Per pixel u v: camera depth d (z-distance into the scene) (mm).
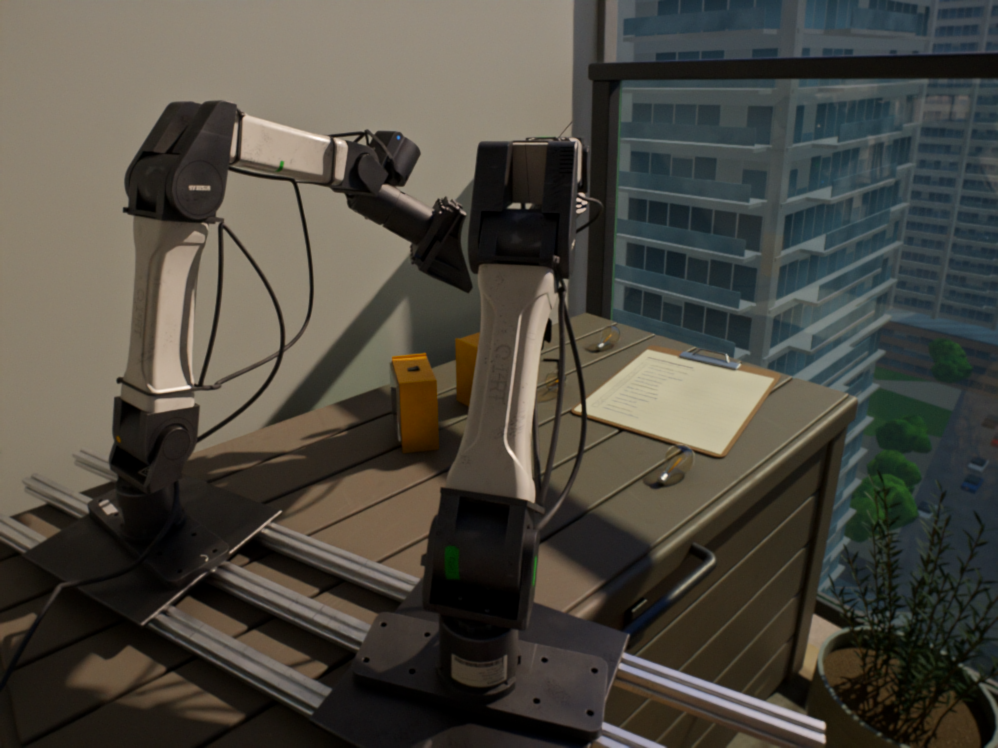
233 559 718
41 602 659
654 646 777
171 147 695
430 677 523
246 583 654
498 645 490
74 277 889
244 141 714
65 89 837
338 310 1162
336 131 1091
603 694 501
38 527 777
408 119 1173
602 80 1345
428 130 1204
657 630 772
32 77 812
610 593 661
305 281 1111
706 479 827
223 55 953
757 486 833
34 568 708
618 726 771
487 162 615
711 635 881
